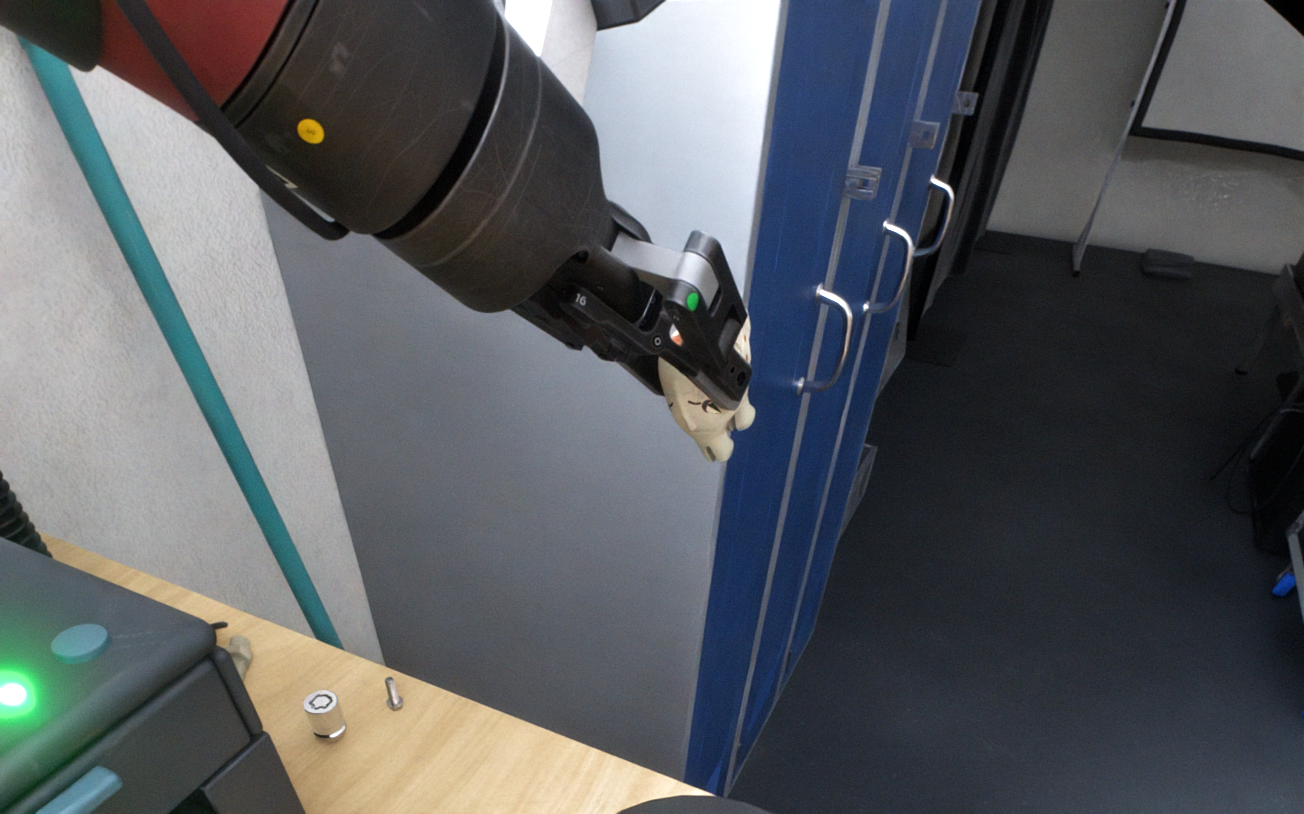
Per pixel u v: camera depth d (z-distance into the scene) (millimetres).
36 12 164
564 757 479
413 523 939
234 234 724
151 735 297
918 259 4178
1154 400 2976
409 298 731
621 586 852
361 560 1034
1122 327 3523
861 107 702
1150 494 2475
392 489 916
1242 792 1620
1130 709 1787
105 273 635
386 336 772
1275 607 2070
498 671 1059
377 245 709
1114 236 4381
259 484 729
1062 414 2871
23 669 282
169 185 656
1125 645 1947
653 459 727
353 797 455
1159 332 3490
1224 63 3445
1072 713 1775
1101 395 2997
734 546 853
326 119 200
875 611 2023
